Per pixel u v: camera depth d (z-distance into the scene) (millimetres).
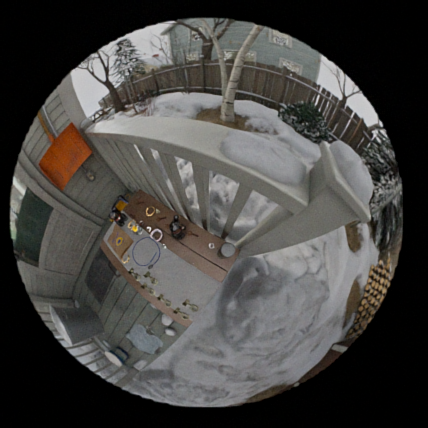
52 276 372
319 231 158
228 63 1413
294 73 828
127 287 848
